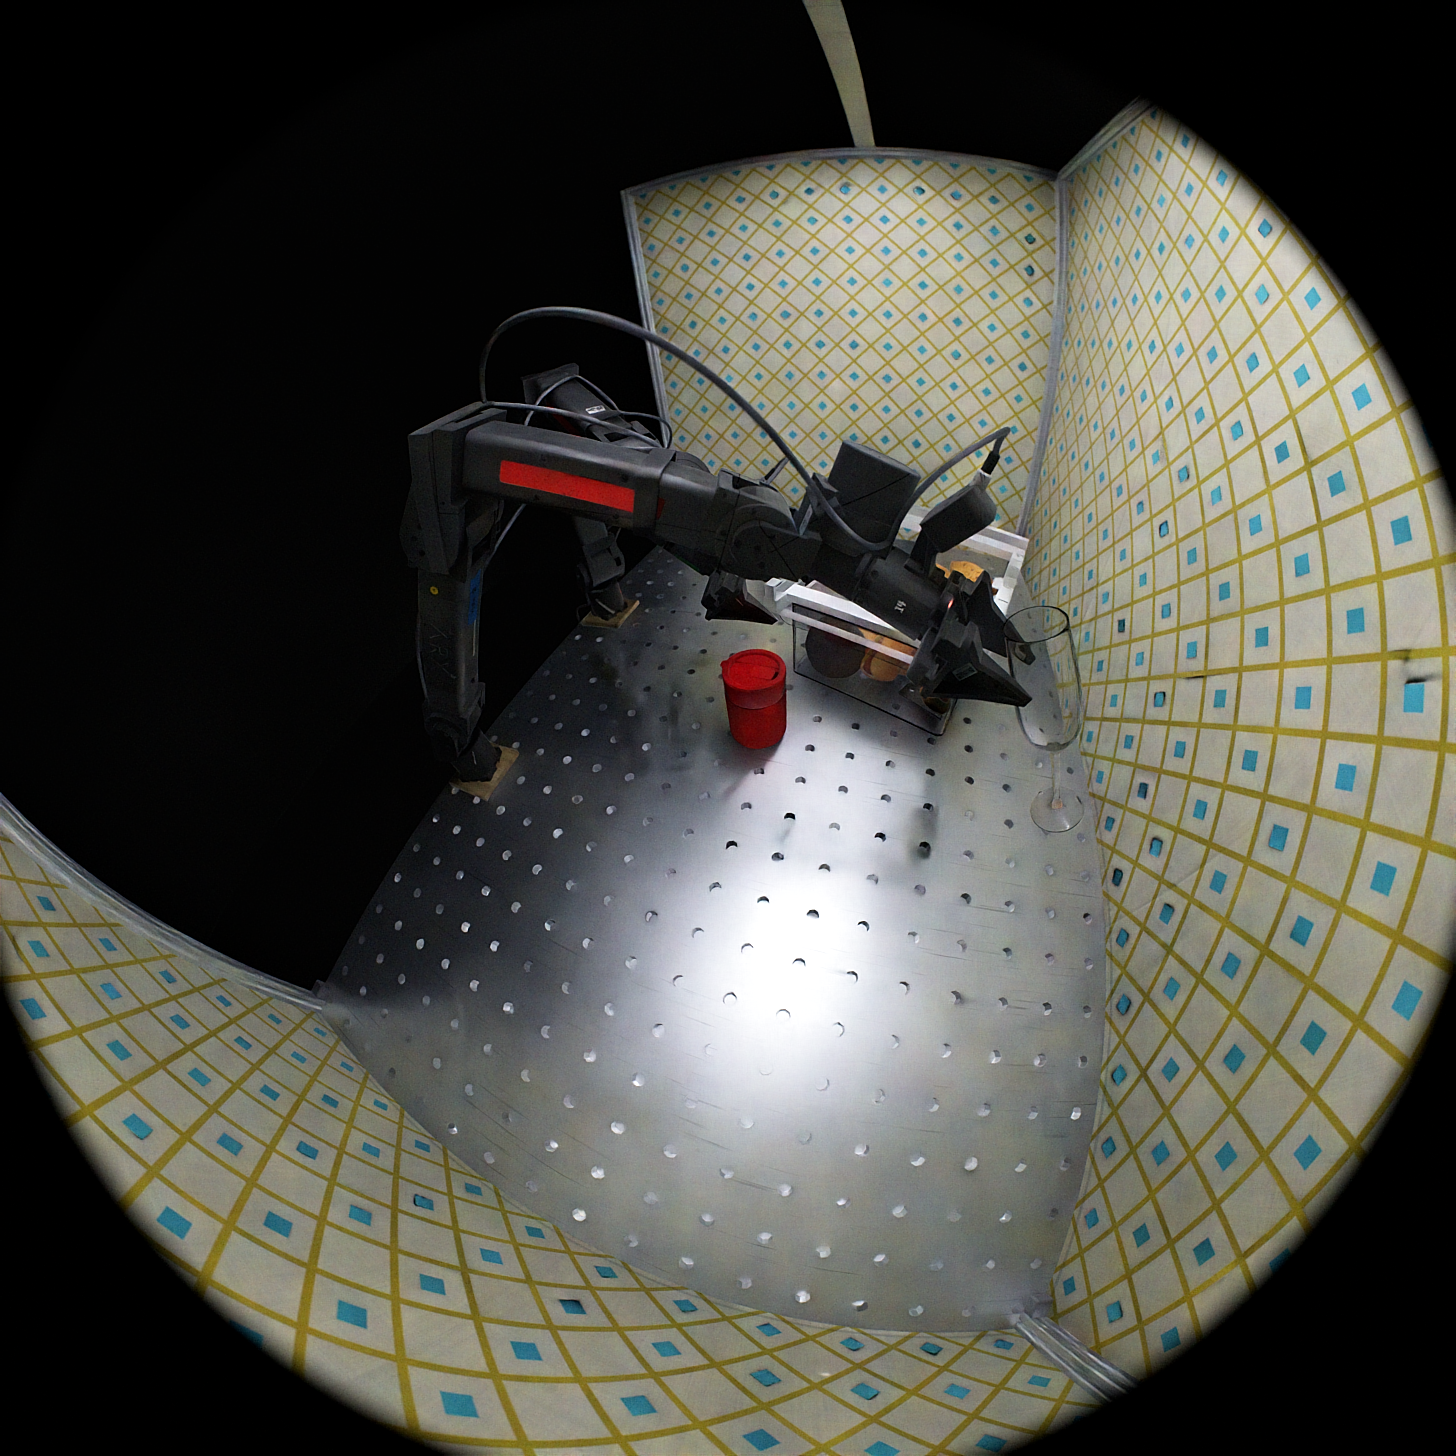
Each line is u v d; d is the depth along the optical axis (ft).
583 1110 0.903
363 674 7.008
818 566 0.993
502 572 10.104
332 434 4.618
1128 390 0.890
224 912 4.067
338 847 4.944
